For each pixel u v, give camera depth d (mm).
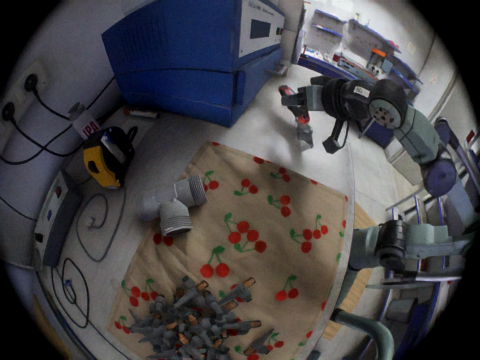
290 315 107
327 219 168
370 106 84
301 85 381
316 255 144
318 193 188
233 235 157
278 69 386
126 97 264
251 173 200
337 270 132
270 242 154
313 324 95
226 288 126
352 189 194
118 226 150
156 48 136
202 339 74
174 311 92
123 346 53
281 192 187
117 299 97
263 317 108
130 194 176
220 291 124
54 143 145
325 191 190
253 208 175
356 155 1338
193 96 203
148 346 67
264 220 166
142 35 114
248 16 98
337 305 170
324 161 220
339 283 122
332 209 175
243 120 259
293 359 66
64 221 115
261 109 282
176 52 139
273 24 175
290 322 101
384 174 1232
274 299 119
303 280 129
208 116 230
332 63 1010
